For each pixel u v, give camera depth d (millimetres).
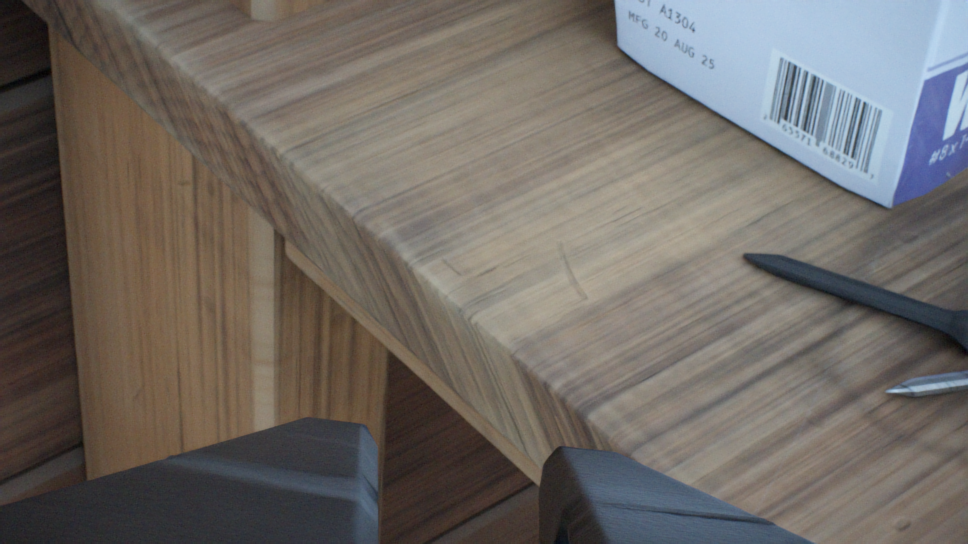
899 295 313
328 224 334
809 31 330
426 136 345
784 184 341
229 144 352
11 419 513
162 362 467
